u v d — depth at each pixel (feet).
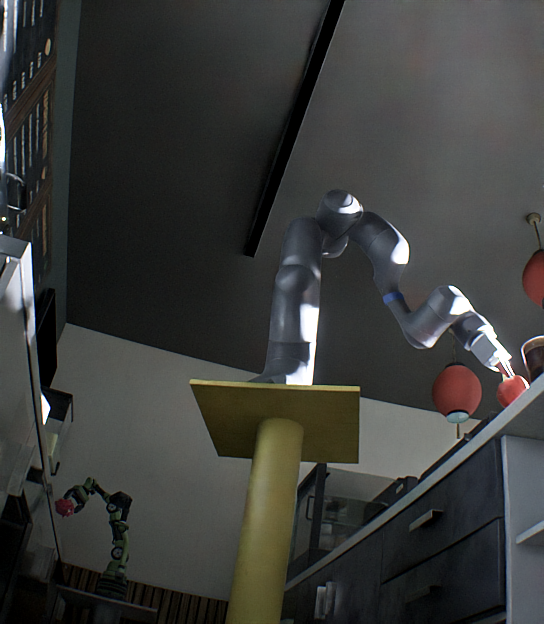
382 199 11.612
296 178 11.552
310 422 4.254
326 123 10.645
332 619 6.034
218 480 13.830
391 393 16.048
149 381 15.245
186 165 11.689
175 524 12.829
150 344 15.897
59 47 9.251
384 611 4.906
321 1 9.145
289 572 9.005
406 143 10.688
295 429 4.229
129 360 15.520
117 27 9.879
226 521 13.151
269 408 4.187
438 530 4.580
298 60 9.895
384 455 15.222
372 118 10.445
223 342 15.375
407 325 5.344
